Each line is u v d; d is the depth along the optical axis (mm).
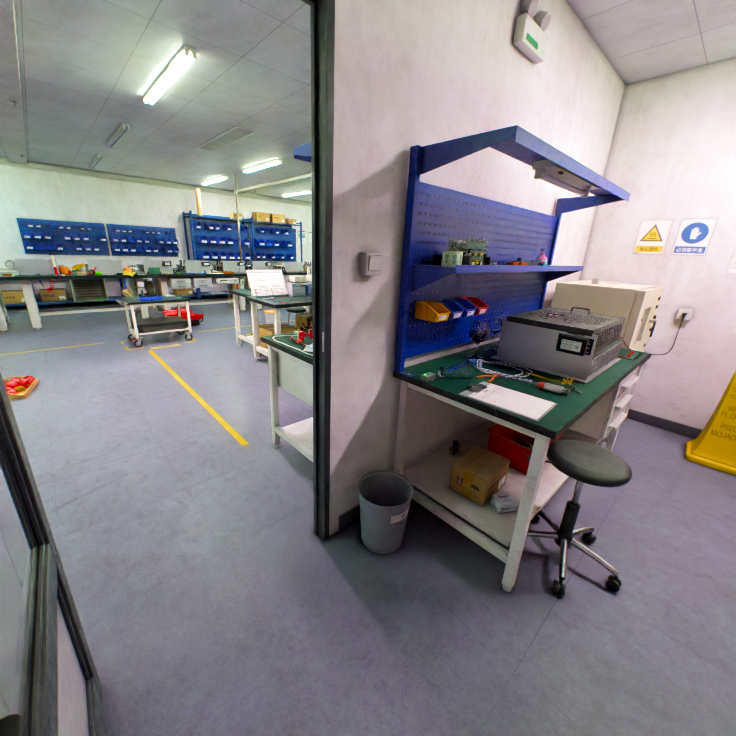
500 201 1930
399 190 1399
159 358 4139
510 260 2113
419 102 1348
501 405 1317
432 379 1566
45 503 1817
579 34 2031
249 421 2756
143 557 1533
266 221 9103
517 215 2101
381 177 1320
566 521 1557
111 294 7789
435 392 1492
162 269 6096
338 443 1554
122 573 1455
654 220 2726
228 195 8895
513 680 1147
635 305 2265
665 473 2313
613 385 1625
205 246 8518
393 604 1377
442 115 1451
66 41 2435
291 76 2802
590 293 2440
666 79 2534
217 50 2470
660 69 2459
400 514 1527
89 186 7065
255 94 3166
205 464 2197
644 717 1067
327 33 1033
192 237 8056
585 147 2509
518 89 1766
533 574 1534
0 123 4101
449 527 1778
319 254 1263
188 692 1079
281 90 3062
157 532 1668
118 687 1084
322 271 1269
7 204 6374
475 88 1545
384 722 1031
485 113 1638
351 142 1191
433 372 1664
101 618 1279
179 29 2243
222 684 1103
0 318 4873
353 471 1681
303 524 1756
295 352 1888
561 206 2375
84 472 2071
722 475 2318
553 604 1405
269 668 1150
